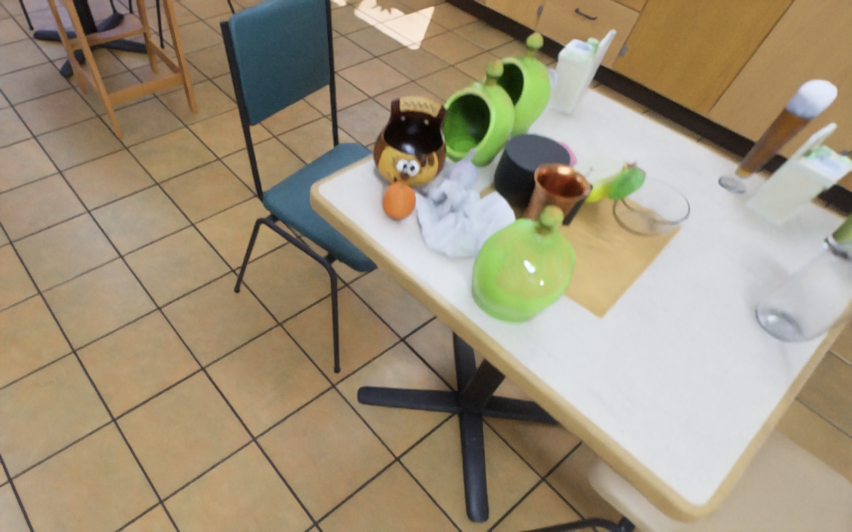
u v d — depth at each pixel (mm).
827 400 1512
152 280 1659
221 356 1503
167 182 1947
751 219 812
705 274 735
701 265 745
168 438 1345
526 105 845
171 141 2099
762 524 834
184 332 1545
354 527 1234
